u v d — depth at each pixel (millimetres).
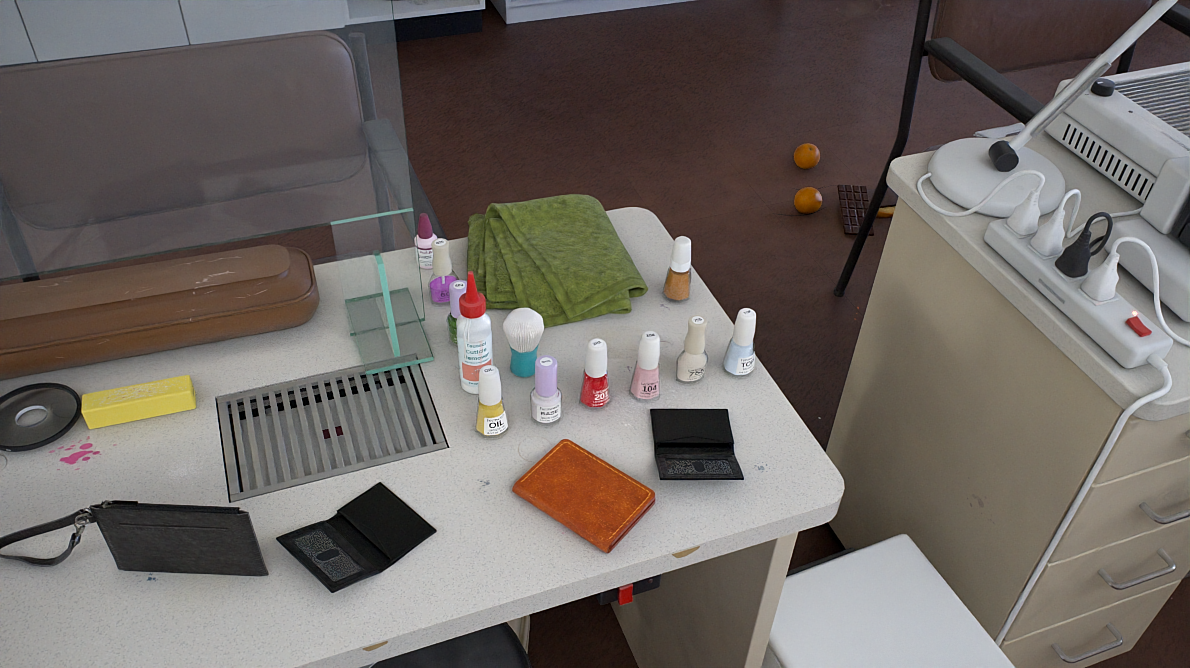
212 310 1010
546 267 1112
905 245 1397
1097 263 1214
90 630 793
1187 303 1112
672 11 3500
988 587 1386
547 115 2927
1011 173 1307
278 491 903
